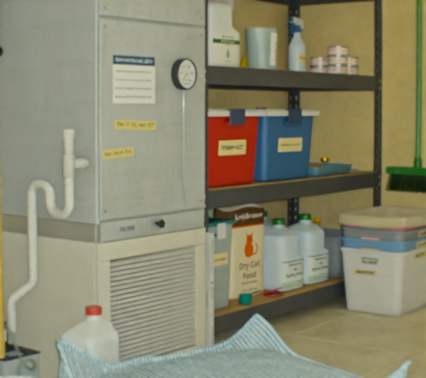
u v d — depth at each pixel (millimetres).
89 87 2521
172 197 2759
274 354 2185
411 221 3500
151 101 2666
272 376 1996
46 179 2648
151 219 2692
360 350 3047
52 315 2669
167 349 2786
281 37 4163
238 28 3914
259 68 3246
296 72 3422
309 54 4158
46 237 2664
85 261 2570
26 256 2723
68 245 2608
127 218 2625
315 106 4156
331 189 3652
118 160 2575
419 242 3599
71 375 2033
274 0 4060
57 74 2596
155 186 2698
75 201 2580
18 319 2765
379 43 3898
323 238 3717
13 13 2699
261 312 3322
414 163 3809
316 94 4149
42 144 2650
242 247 3398
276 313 3397
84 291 2580
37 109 2655
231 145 3192
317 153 4164
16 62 2701
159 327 3012
